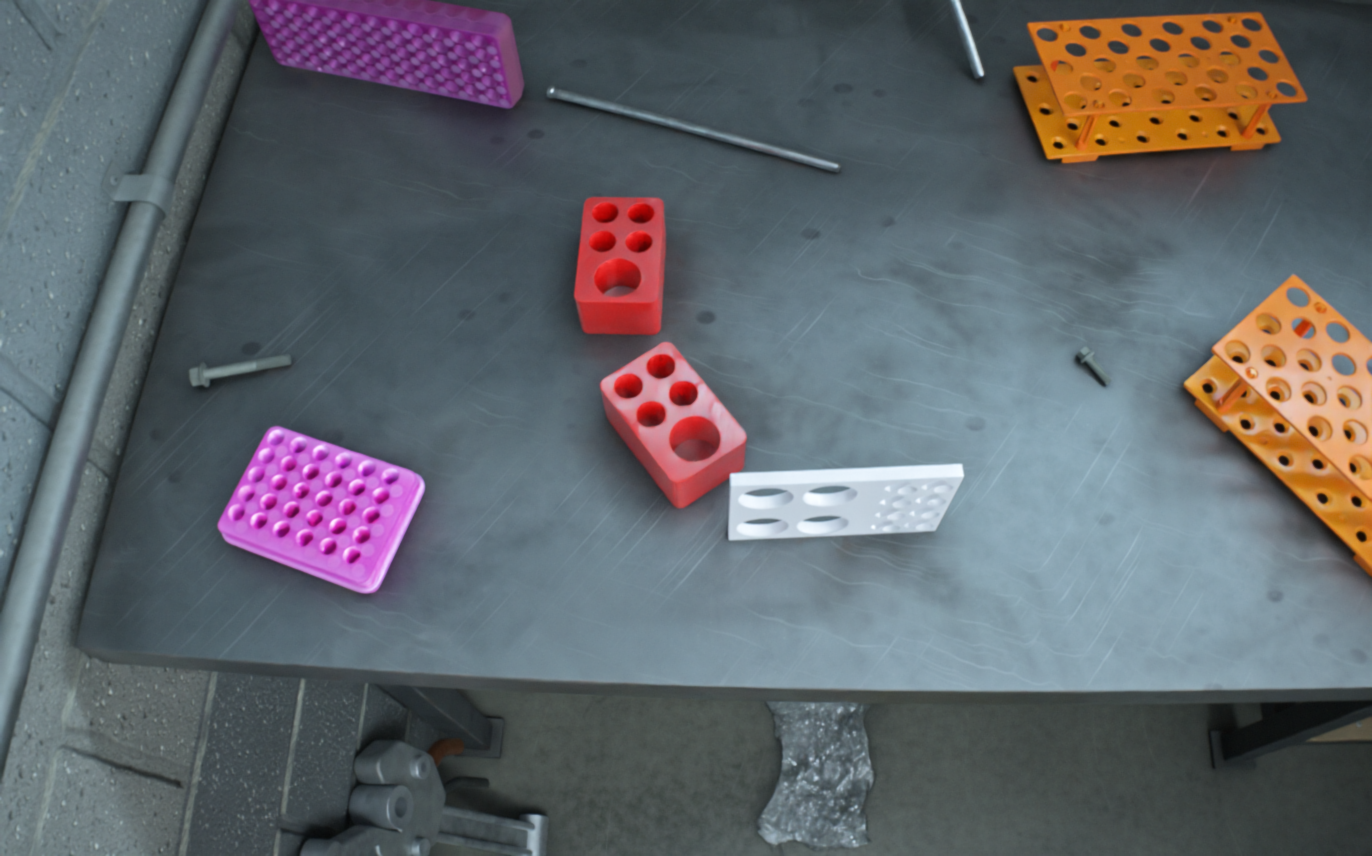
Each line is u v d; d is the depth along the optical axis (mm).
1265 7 865
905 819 1511
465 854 1501
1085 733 1558
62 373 638
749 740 1570
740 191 777
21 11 578
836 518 662
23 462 600
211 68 754
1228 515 656
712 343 720
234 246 767
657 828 1514
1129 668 614
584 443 689
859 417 693
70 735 651
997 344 716
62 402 639
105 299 651
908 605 636
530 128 810
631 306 693
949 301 732
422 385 710
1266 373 638
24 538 580
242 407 706
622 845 1504
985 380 703
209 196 790
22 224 590
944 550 651
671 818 1521
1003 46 842
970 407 695
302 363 720
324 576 642
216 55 760
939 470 582
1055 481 670
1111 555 646
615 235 713
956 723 1572
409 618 638
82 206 652
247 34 879
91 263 666
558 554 655
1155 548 648
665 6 867
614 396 658
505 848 1400
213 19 766
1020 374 705
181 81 736
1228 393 665
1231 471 670
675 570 649
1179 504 660
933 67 831
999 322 723
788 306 732
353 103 828
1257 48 765
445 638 633
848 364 711
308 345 727
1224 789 1511
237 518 663
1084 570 643
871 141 797
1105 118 793
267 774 957
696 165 789
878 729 1572
